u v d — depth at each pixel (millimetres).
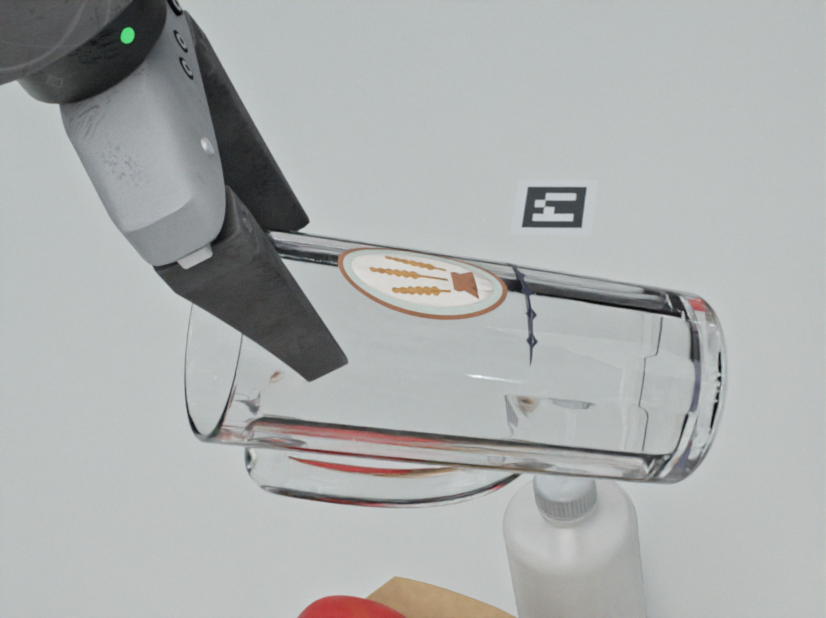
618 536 1039
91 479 1241
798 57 1399
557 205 1338
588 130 1378
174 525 1212
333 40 1467
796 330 1248
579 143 1372
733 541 1157
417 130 1398
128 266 1350
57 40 633
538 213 1335
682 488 1185
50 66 669
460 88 1419
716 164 1344
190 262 682
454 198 1353
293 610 1164
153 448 1250
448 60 1439
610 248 1309
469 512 1192
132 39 673
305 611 954
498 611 981
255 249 692
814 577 1136
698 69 1403
